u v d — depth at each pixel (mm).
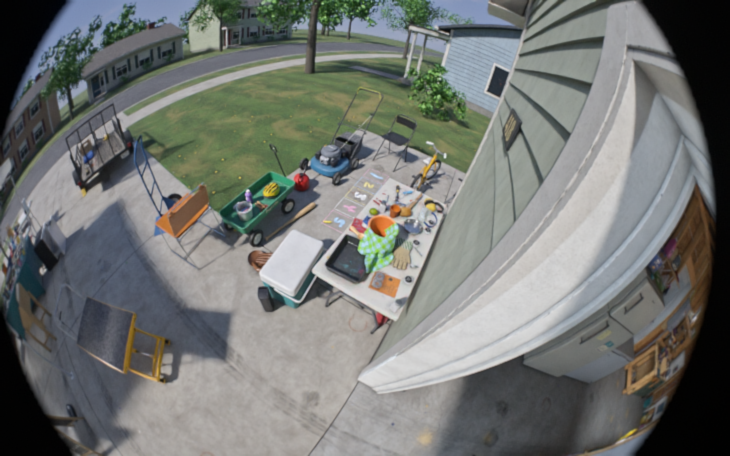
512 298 353
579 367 1228
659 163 78
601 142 148
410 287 1401
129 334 891
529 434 1106
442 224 2174
